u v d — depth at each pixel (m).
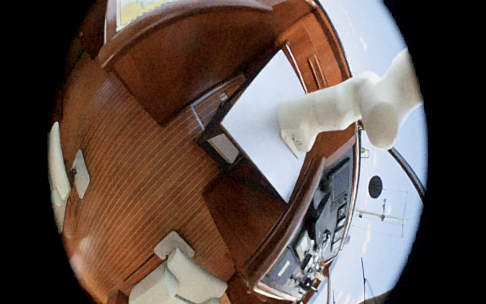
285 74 0.402
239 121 0.301
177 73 0.458
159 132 0.883
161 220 0.881
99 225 0.425
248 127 0.315
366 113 0.107
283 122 0.361
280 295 0.375
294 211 0.392
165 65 0.337
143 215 0.785
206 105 1.096
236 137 0.298
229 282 1.205
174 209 0.955
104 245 0.411
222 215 0.668
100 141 0.518
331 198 0.555
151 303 0.226
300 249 0.400
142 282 0.320
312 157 0.555
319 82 0.676
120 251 0.552
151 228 0.818
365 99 0.109
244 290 1.009
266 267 0.287
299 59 0.712
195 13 0.204
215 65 0.687
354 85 0.155
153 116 0.618
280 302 0.668
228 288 1.136
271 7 0.312
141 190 0.791
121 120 0.663
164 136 0.909
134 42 0.133
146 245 0.764
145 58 0.220
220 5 0.212
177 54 0.337
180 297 0.418
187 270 0.478
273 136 0.363
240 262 0.357
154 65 0.284
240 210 0.615
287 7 0.335
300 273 0.516
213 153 0.926
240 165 1.094
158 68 0.317
